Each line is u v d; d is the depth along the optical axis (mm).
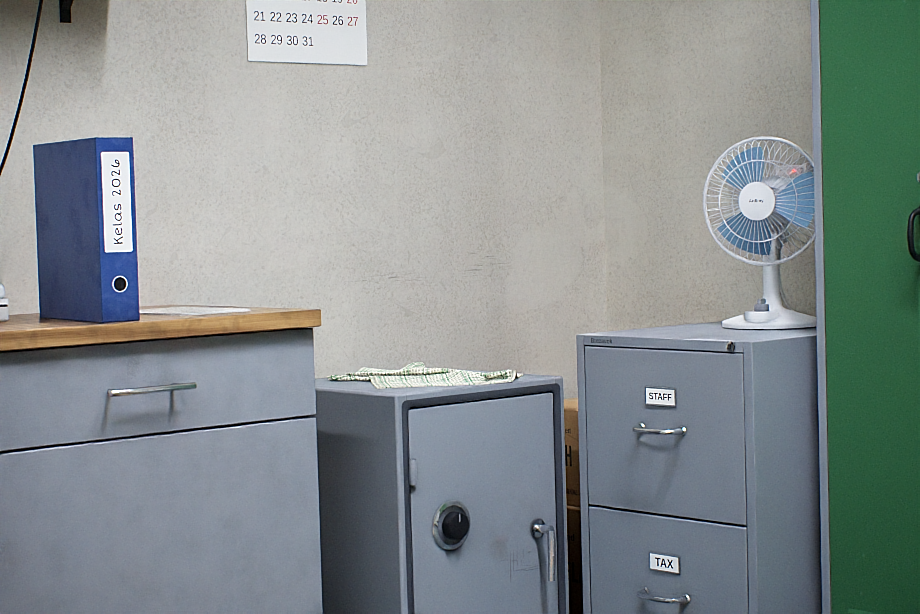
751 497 3604
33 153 3442
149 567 3274
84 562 3189
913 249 3432
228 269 3953
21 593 3112
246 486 3406
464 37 4377
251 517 3414
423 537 3738
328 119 4119
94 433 3197
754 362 3589
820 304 3644
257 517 3423
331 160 4127
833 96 3594
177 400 3306
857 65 3549
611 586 3896
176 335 3276
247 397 3404
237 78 3959
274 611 3452
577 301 4636
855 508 3608
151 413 3271
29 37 3638
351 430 3793
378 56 4209
